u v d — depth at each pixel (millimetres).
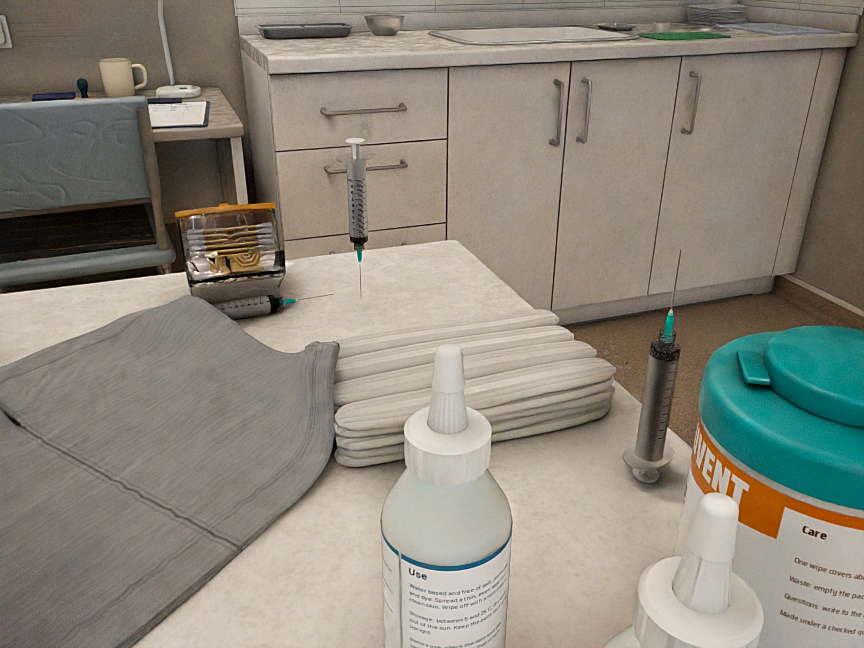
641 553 412
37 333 645
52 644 351
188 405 530
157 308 648
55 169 1554
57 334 643
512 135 2025
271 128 1824
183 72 2160
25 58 2016
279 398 542
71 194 1592
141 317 641
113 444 492
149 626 363
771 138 2332
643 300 2520
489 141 2009
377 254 818
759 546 265
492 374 516
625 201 2242
